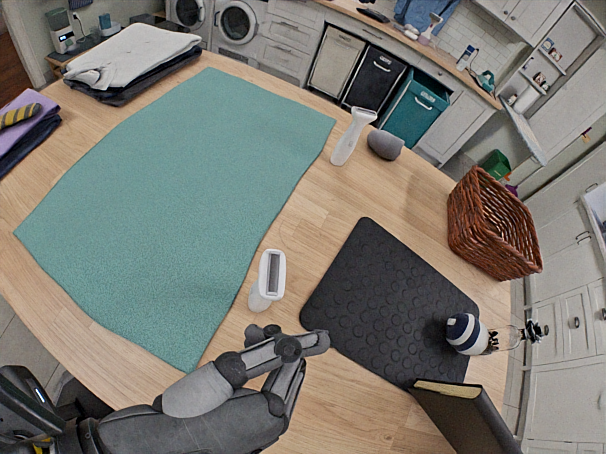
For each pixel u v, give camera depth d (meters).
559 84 1.316
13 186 0.286
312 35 1.717
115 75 0.415
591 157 1.463
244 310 0.334
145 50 0.482
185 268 0.332
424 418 0.314
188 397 0.101
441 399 0.261
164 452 0.080
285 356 0.131
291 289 0.367
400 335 0.372
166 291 0.309
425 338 0.381
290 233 0.412
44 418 0.061
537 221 2.010
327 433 0.277
